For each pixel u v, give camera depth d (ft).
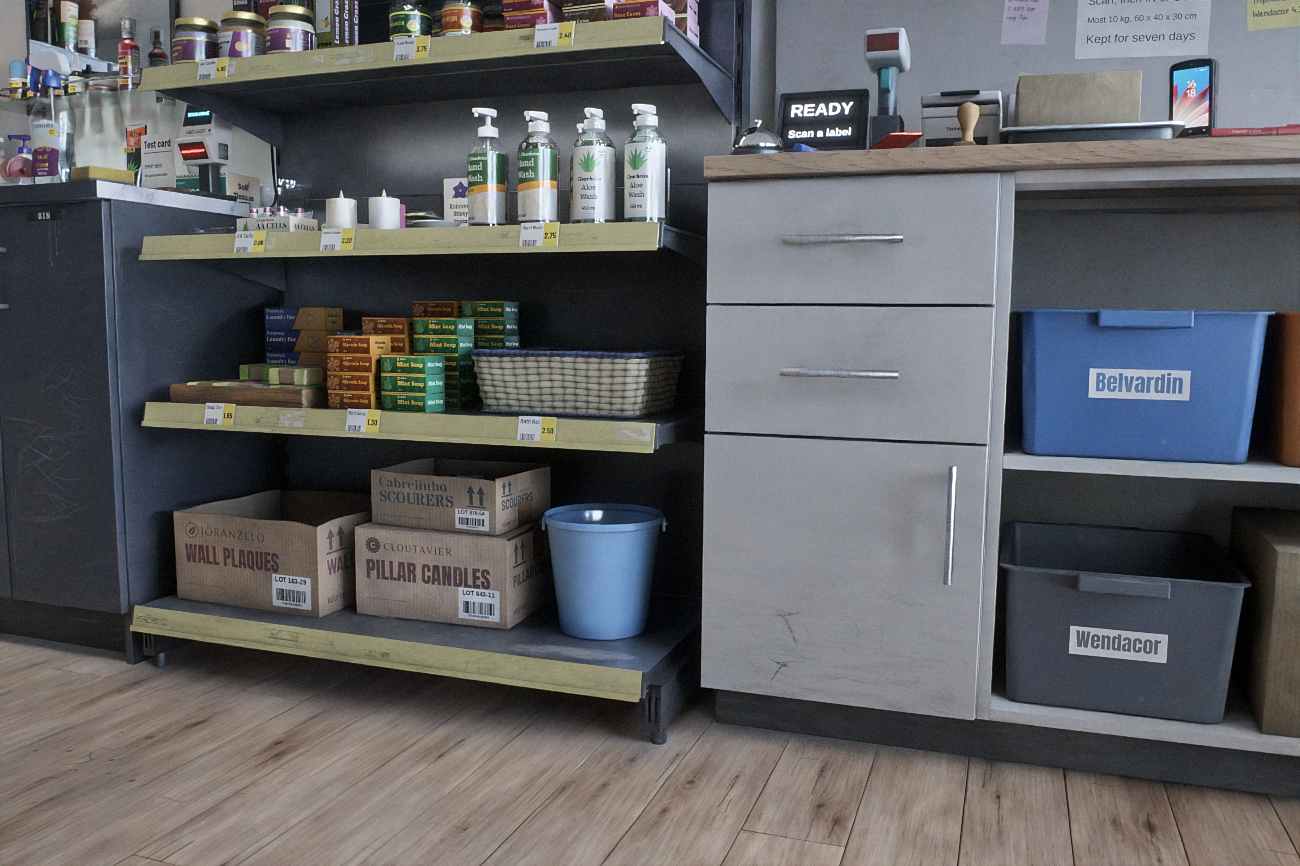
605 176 5.300
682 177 6.280
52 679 6.091
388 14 6.822
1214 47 5.545
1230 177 4.368
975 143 4.788
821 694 5.136
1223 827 4.406
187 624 5.991
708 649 5.308
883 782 4.858
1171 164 4.394
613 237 5.087
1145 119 5.696
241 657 6.559
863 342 4.890
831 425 4.981
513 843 4.253
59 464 6.324
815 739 5.360
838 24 6.188
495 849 4.204
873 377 4.755
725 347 5.114
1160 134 4.475
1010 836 4.338
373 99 6.710
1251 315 4.470
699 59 5.495
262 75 5.668
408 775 4.882
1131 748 4.895
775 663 5.198
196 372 6.775
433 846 4.217
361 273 7.094
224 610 6.103
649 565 5.677
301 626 5.807
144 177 7.173
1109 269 5.821
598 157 5.274
